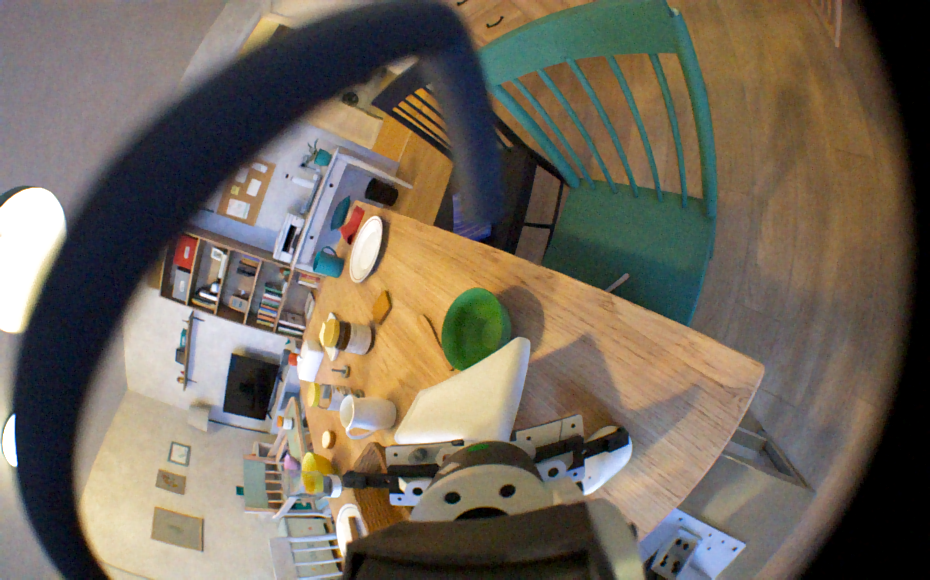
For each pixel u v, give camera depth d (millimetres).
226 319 2371
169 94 1885
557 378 250
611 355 202
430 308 514
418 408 355
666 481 80
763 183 224
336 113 3805
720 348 93
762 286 216
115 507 822
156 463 1649
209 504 1568
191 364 2606
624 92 248
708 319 384
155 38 1184
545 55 300
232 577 855
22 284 302
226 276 2556
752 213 273
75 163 943
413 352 512
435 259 551
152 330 2368
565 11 205
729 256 352
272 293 2587
